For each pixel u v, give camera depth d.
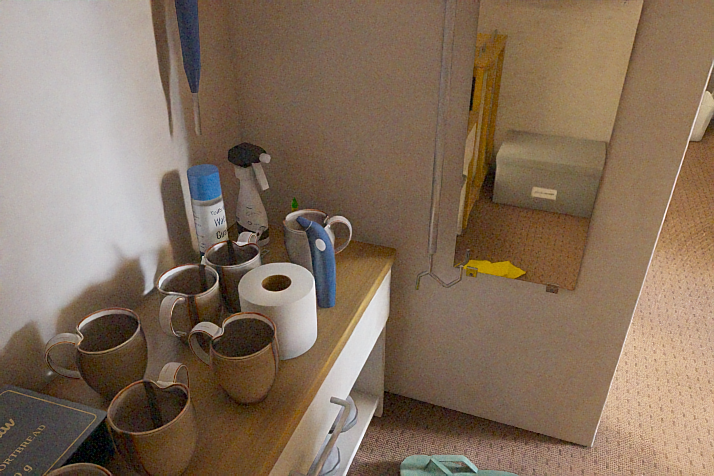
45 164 0.723
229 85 1.082
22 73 0.669
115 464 0.664
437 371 1.277
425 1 0.900
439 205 1.021
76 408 0.652
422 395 1.331
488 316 1.154
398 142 1.036
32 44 0.675
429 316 1.208
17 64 0.661
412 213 1.099
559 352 1.135
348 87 1.018
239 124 1.141
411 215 1.102
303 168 1.138
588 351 1.110
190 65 0.880
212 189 0.944
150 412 0.665
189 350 0.834
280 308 0.767
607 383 1.131
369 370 1.234
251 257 0.922
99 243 0.836
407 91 0.983
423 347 1.257
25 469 0.581
